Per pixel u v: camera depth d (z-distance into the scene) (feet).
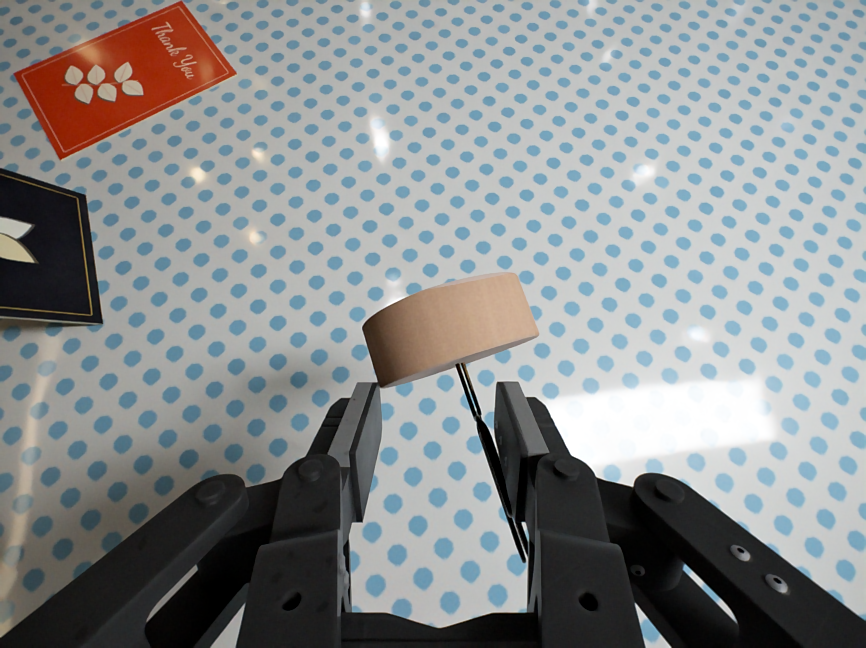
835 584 0.795
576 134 1.134
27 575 0.778
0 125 1.112
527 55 1.226
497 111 1.156
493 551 0.804
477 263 1.003
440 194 1.065
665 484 0.235
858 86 1.208
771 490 0.848
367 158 1.097
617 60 1.225
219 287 0.972
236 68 1.190
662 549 0.226
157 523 0.217
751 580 0.182
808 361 0.938
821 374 0.928
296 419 0.878
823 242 1.038
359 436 0.297
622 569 0.171
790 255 1.024
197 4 1.271
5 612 0.758
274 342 0.931
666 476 0.248
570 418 0.888
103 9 1.258
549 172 1.092
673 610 0.228
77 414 0.873
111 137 1.103
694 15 1.292
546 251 1.017
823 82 1.211
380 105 1.156
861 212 1.068
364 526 0.814
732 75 1.214
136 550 0.201
